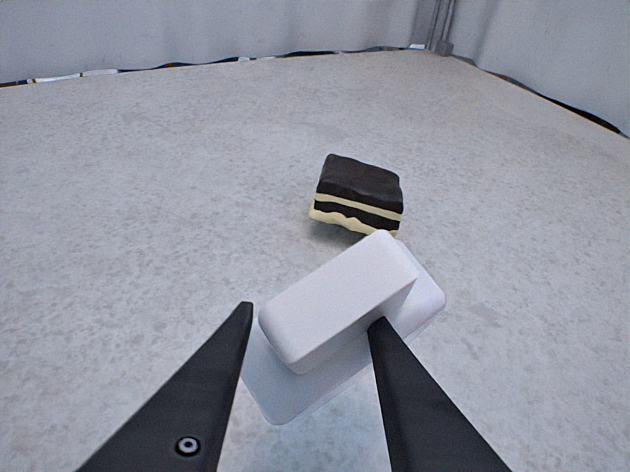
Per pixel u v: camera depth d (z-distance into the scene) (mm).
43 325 285
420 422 84
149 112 567
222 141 519
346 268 108
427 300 137
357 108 641
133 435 75
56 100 576
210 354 101
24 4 571
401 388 94
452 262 380
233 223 395
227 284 334
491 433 255
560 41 739
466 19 909
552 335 322
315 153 516
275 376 130
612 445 253
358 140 555
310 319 104
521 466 240
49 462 216
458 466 74
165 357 277
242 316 120
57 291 311
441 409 88
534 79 811
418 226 418
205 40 723
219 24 729
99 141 494
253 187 445
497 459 76
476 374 289
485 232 421
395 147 550
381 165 508
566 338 321
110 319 296
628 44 659
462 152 558
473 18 901
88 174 437
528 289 361
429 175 500
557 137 636
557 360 303
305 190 450
